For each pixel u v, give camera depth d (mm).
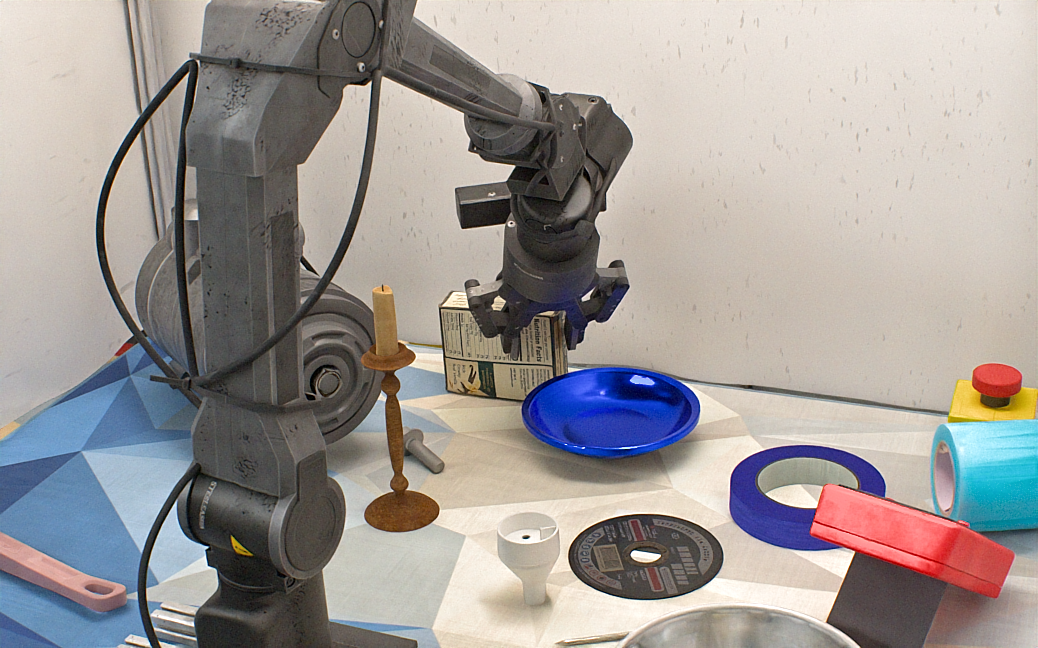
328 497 839
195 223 1197
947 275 1199
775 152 1217
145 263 1274
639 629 880
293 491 813
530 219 1076
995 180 1151
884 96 1161
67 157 1316
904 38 1135
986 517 1032
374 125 783
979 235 1175
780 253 1252
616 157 1105
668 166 1259
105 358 1410
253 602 833
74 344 1356
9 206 1258
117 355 2991
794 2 1160
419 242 1379
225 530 832
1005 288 1183
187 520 846
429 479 1179
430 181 1351
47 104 1279
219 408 819
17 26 1228
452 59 903
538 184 1046
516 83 992
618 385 1272
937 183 1171
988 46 1112
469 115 996
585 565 1052
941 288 1206
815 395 1615
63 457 1234
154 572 1065
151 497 1167
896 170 1181
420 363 1382
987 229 1170
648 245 1302
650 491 1148
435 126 1328
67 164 1318
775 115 1204
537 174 1028
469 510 1133
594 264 1135
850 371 1271
